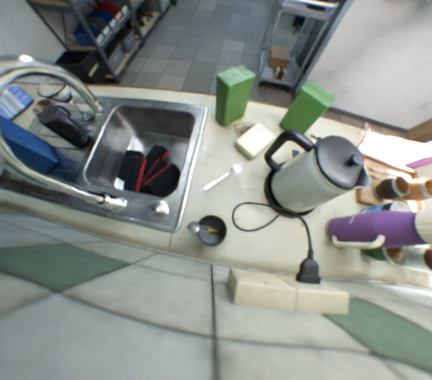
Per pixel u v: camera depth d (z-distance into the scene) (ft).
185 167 1.602
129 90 1.931
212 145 1.685
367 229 0.960
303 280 0.706
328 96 1.212
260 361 0.288
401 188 1.333
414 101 4.180
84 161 1.623
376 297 0.822
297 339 0.379
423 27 2.876
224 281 0.884
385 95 4.257
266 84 5.870
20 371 0.192
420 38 3.005
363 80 4.058
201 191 1.540
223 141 1.700
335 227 1.296
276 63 5.278
